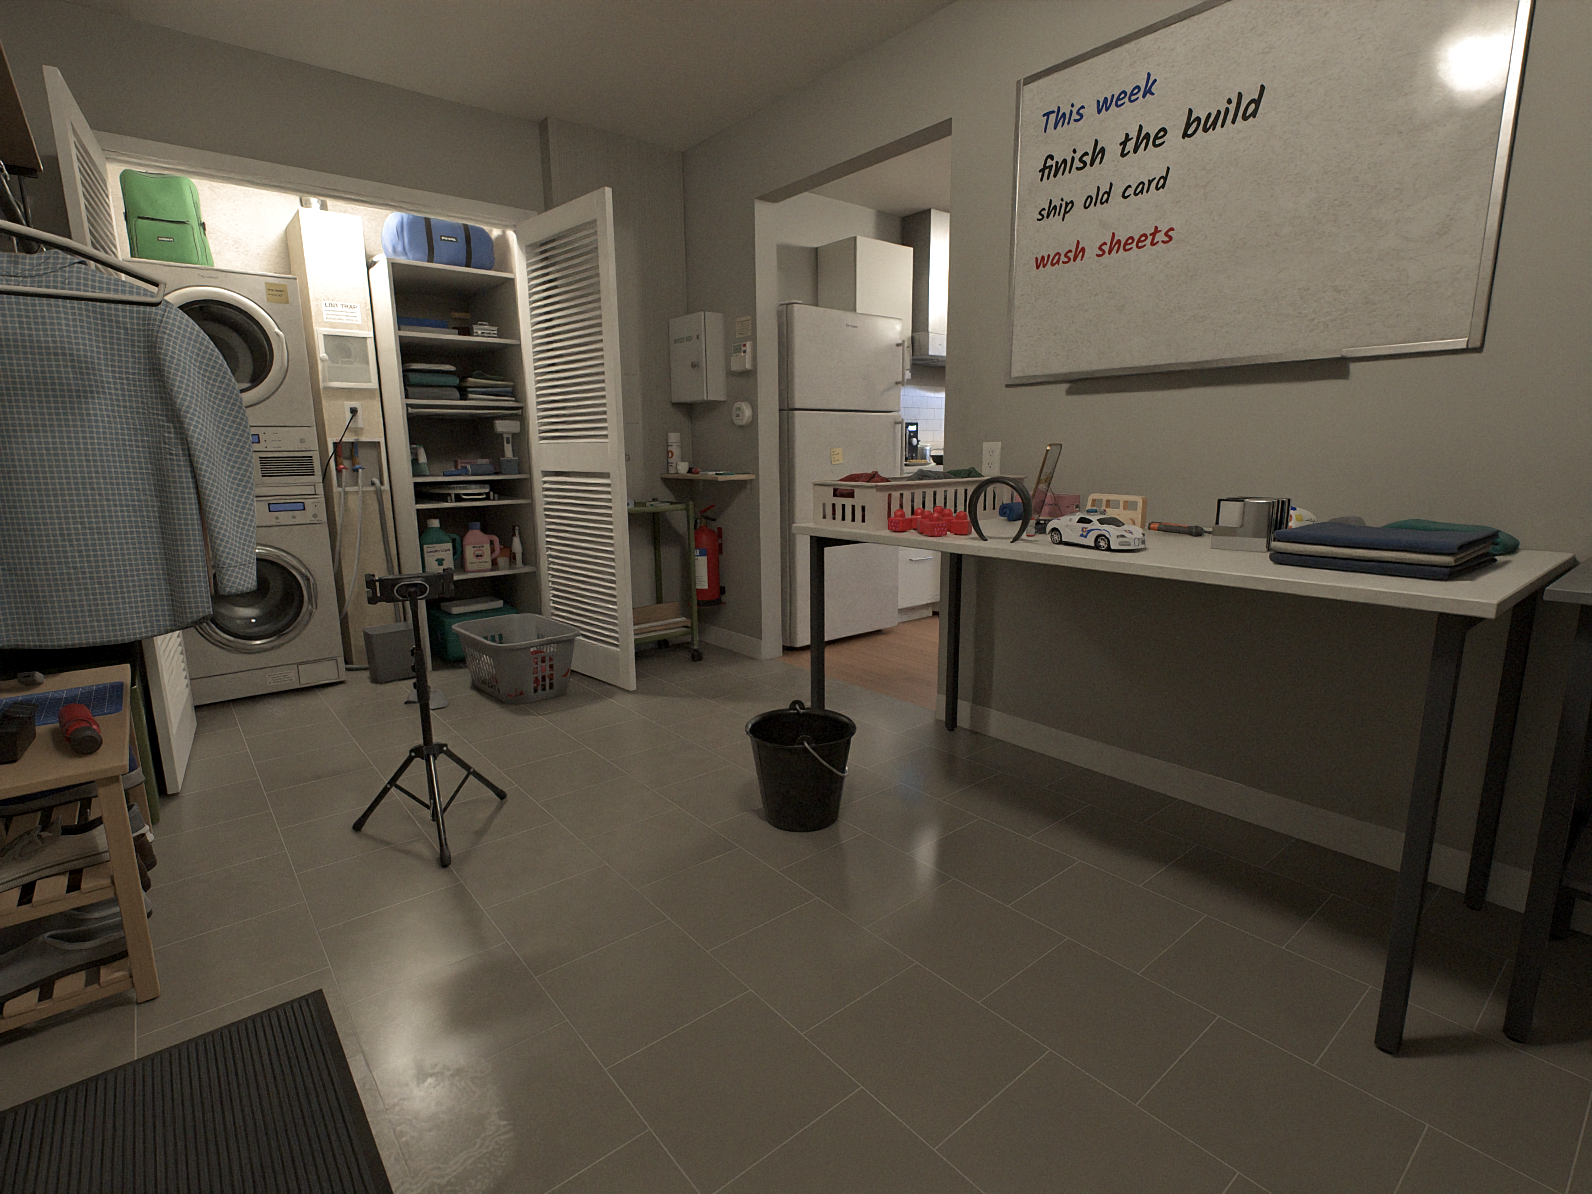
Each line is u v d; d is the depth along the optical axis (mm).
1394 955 1308
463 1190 1106
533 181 3479
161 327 1550
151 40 2632
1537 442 1620
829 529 2204
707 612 4169
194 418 1585
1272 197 1918
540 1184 1114
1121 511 2084
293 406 3250
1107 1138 1179
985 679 2799
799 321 3635
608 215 2978
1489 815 1698
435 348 3884
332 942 1667
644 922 1727
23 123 1574
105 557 1572
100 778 1391
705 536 3858
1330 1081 1281
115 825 1423
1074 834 2098
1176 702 2275
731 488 3854
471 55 2857
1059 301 2384
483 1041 1384
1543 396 1604
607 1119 1221
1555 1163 1132
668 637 3744
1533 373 1611
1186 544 1787
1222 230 2013
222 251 3543
